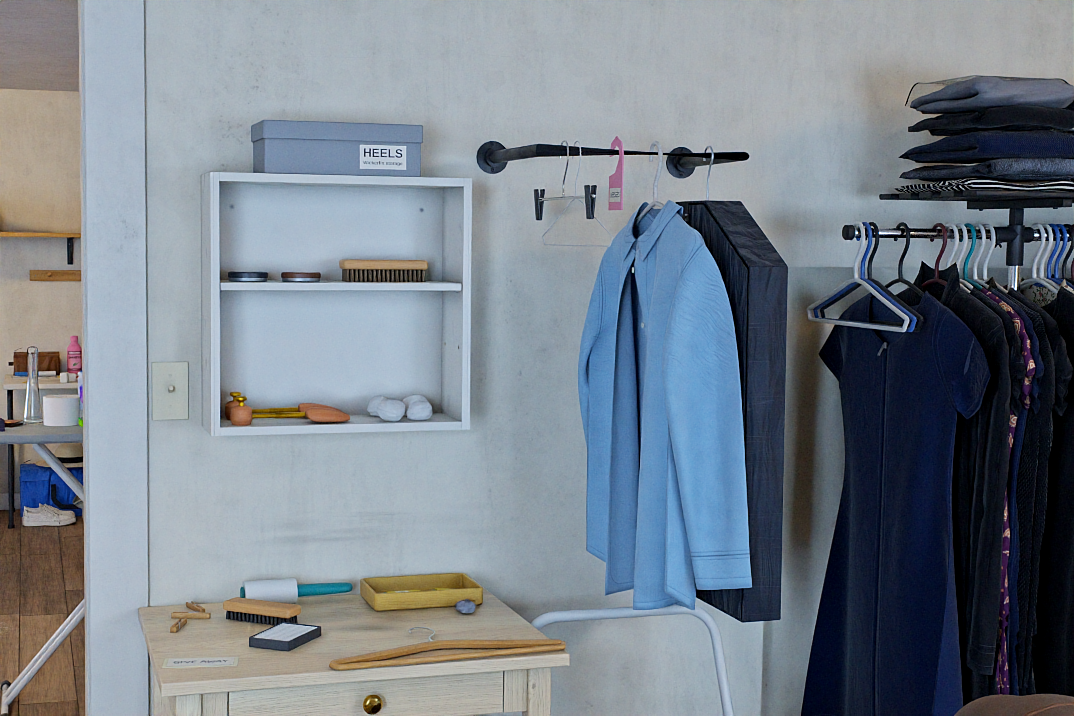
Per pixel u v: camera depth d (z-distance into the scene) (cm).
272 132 293.0
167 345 306.8
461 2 319.3
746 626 349.9
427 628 289.8
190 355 308.3
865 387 333.1
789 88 342.9
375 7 314.0
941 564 311.8
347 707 268.1
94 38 296.5
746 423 281.9
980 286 323.9
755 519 283.8
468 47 320.4
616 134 331.6
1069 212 367.1
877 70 349.1
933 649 314.5
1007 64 359.0
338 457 318.8
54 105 847.5
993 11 356.8
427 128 319.1
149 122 302.5
